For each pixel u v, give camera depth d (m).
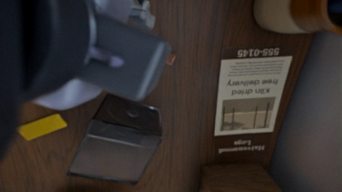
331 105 0.272
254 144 0.336
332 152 0.274
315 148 0.298
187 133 0.308
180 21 0.236
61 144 0.282
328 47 0.277
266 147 0.343
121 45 0.055
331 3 0.151
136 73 0.056
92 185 0.322
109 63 0.051
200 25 0.241
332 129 0.272
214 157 0.335
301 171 0.326
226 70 0.269
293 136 0.337
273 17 0.207
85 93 0.071
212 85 0.278
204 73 0.268
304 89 0.312
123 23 0.054
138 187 0.339
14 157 0.280
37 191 0.309
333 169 0.275
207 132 0.313
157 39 0.054
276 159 0.381
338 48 0.264
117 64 0.052
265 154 0.349
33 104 0.253
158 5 0.225
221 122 0.306
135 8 0.110
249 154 0.344
